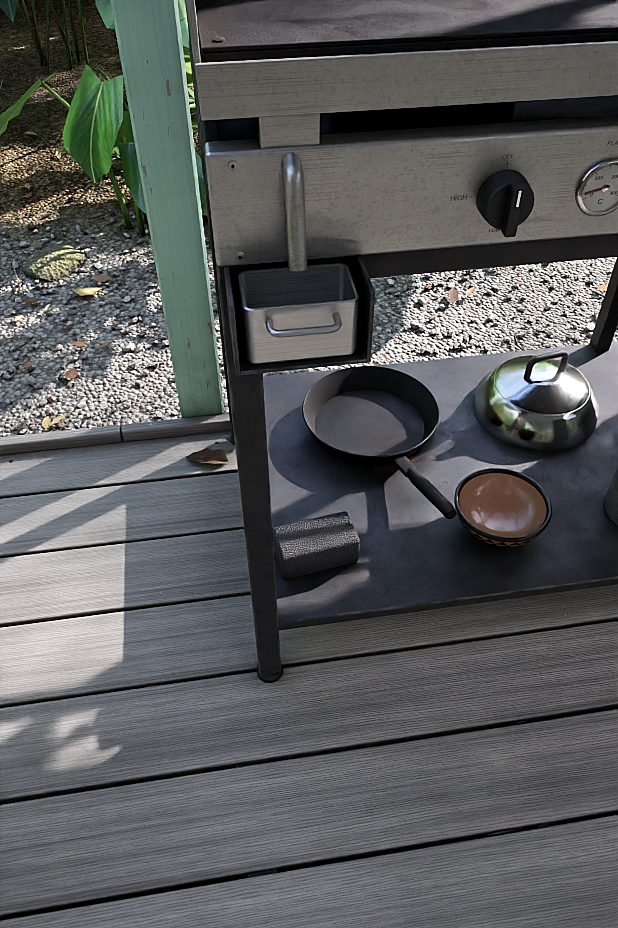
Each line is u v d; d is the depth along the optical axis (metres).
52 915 0.951
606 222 0.663
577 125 0.603
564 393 1.305
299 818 1.033
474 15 0.613
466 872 0.986
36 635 1.231
